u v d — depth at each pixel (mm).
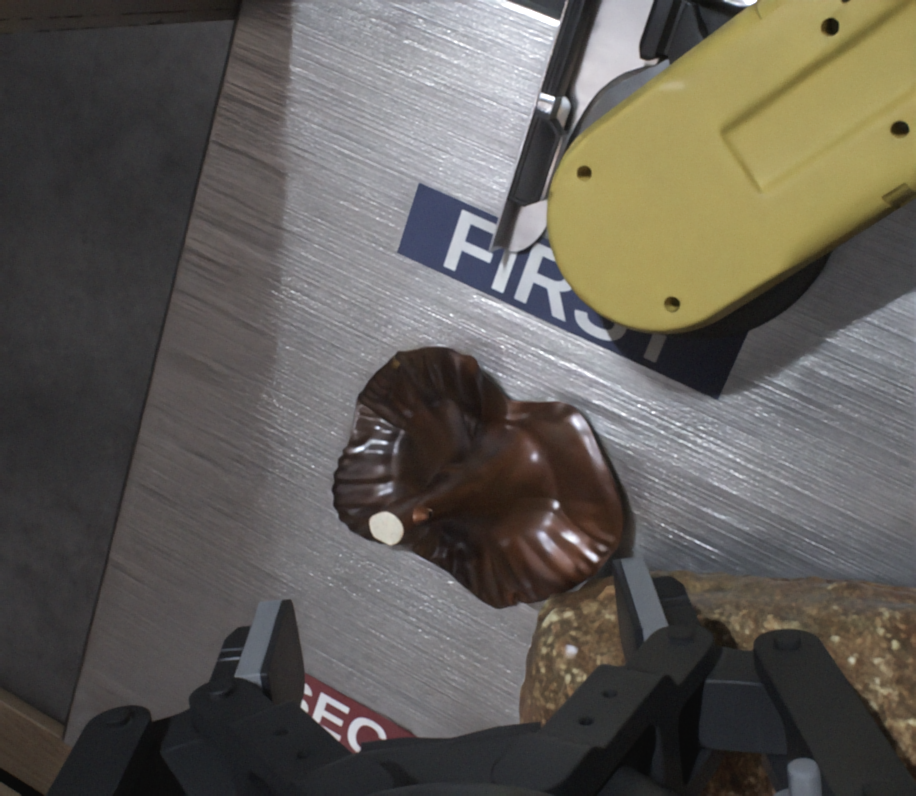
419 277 372
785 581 330
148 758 234
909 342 323
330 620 418
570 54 327
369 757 199
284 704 224
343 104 366
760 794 292
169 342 413
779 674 222
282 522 415
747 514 353
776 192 280
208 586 434
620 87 330
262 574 424
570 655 329
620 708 208
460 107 352
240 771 220
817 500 344
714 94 280
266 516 417
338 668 422
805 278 321
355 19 357
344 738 429
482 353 370
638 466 361
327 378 393
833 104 273
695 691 234
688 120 284
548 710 329
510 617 391
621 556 371
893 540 339
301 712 221
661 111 285
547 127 333
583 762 192
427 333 376
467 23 345
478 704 405
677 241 292
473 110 351
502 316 365
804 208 279
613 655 322
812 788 194
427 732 415
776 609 317
